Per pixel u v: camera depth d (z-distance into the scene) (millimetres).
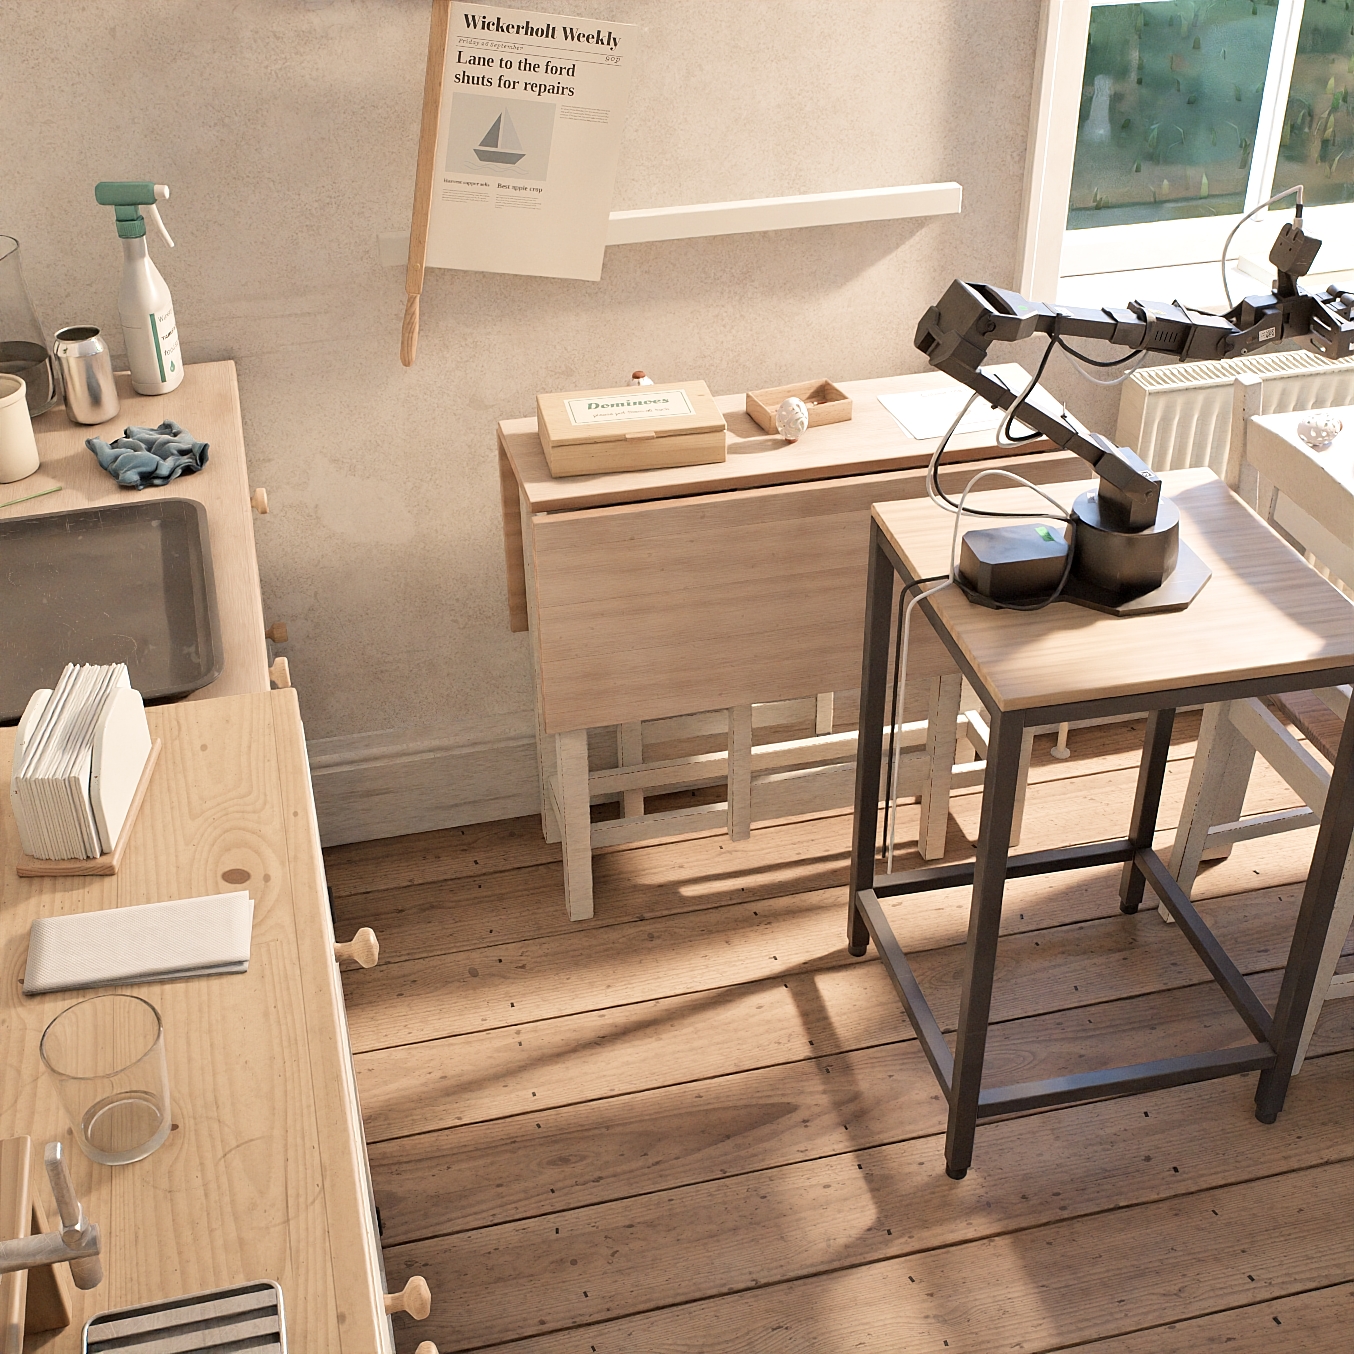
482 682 2827
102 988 1316
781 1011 2569
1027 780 2813
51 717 1453
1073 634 2000
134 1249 1115
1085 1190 2289
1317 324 1961
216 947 1343
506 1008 2580
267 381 2475
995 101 2520
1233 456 2300
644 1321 2127
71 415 2233
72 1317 1073
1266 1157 2332
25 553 1950
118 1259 1109
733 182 2488
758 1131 2377
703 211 2470
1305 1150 2342
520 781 2922
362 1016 2568
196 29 2210
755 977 2632
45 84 2201
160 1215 1138
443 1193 2293
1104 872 2827
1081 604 2051
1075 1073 2461
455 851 2887
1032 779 3041
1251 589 2081
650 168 2448
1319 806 2316
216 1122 1204
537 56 2295
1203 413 2753
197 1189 1155
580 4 2308
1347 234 2910
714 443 2391
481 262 2420
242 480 2109
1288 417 2491
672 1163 2332
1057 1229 2236
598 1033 2534
